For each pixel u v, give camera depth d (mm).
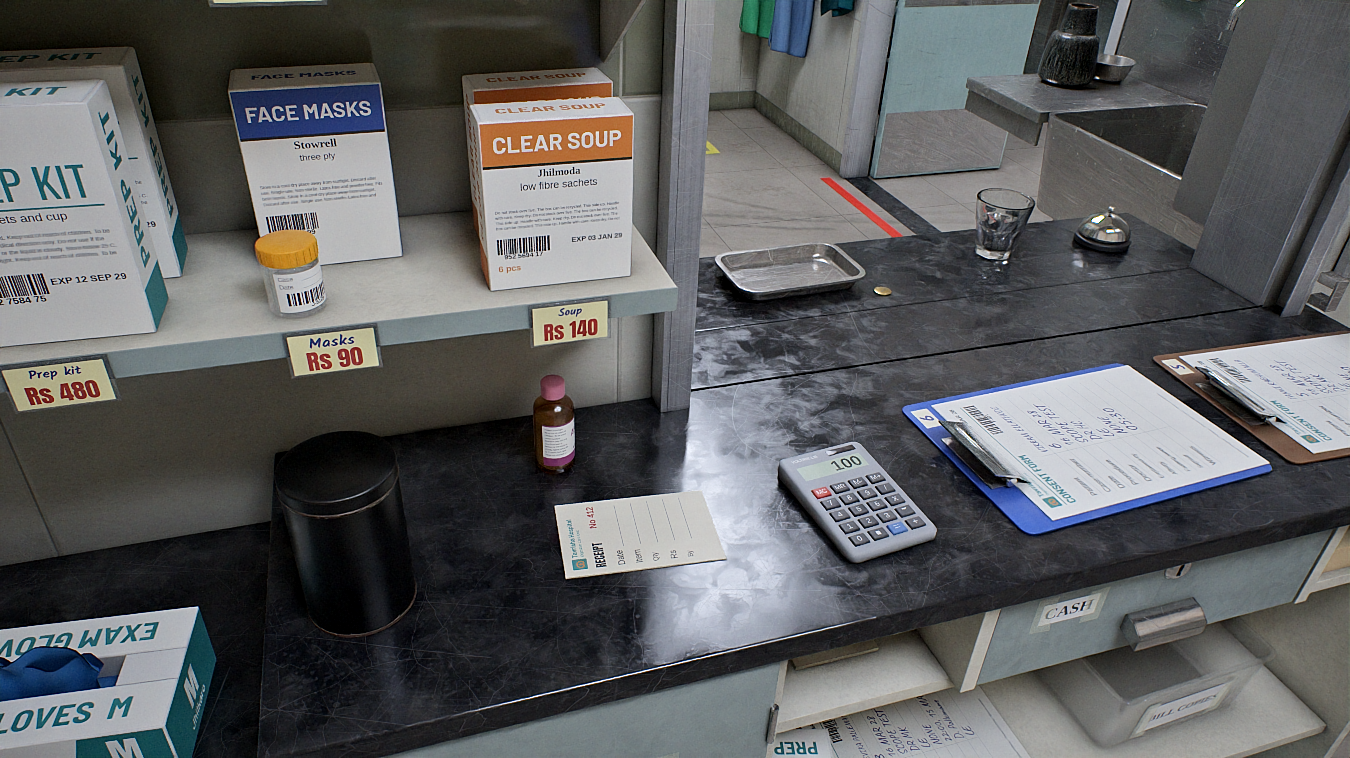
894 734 1337
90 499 933
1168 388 1135
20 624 873
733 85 5171
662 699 783
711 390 1093
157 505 960
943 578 845
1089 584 878
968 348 1197
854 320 1248
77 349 655
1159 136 2423
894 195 4220
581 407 1060
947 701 1389
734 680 800
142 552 959
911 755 1309
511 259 741
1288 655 1432
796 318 1247
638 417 1041
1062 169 2257
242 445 953
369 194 761
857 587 832
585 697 737
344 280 758
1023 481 963
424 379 977
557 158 708
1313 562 1060
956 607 830
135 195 666
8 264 624
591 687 733
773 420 1046
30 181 601
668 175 901
